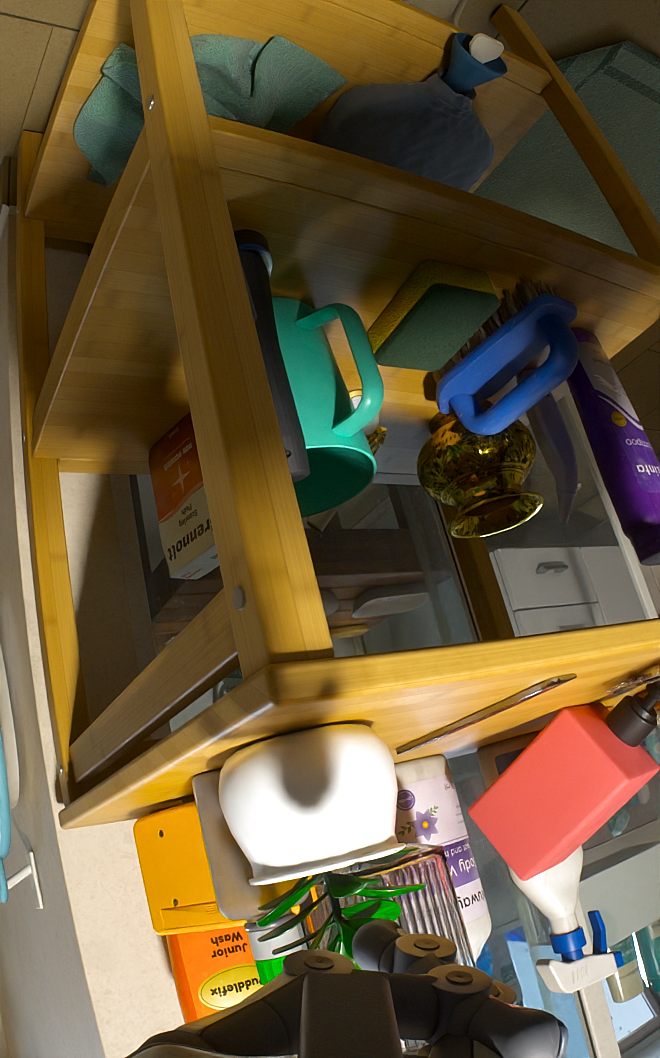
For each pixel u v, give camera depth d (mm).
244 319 339
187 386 338
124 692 440
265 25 630
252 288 463
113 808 475
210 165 377
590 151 727
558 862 608
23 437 675
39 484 654
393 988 164
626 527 618
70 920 573
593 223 1260
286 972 166
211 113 654
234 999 497
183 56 413
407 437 809
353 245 518
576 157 1099
